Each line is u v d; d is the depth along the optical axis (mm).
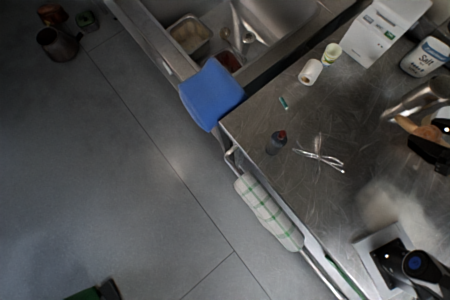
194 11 1025
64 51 1601
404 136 608
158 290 1309
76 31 1780
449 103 603
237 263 1342
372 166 588
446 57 549
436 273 362
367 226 550
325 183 577
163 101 1618
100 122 1581
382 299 502
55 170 1495
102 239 1383
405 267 421
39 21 1808
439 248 536
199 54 988
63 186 1468
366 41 599
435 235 543
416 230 546
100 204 1437
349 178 580
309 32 721
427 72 612
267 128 617
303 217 556
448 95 529
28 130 1570
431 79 542
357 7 795
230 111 656
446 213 556
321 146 603
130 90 1643
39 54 1728
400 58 670
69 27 1791
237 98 647
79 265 1346
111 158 1513
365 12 583
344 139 607
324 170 586
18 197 1452
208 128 645
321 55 675
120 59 1711
